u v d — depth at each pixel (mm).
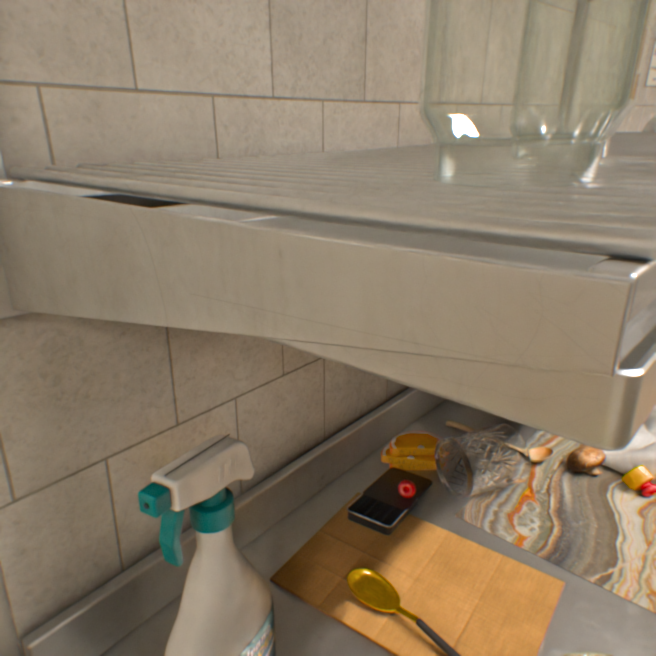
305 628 545
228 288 233
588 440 162
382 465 796
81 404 468
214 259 234
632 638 539
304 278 203
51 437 455
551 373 163
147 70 445
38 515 463
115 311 302
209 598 419
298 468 691
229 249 226
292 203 220
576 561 627
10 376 420
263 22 520
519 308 153
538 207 202
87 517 499
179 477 369
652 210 182
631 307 141
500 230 168
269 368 635
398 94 701
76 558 501
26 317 418
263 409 644
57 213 312
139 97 445
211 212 499
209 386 571
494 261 155
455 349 169
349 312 193
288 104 565
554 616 560
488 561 620
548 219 179
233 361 589
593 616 561
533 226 162
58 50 395
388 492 710
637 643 535
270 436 665
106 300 305
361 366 211
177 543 382
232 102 513
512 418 176
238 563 434
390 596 569
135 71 438
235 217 521
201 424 575
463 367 182
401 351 183
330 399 743
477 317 162
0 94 375
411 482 699
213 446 407
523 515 696
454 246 417
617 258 152
